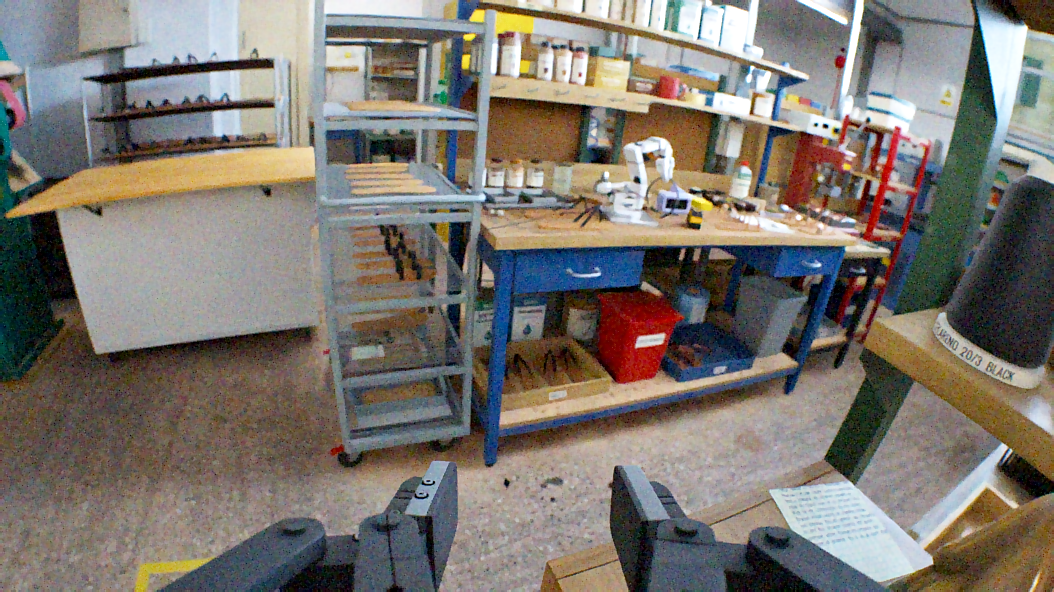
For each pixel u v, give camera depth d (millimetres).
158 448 1589
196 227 1926
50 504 1221
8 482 1229
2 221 1602
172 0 2469
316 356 2302
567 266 1474
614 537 129
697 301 2378
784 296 2314
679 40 1715
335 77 5176
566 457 1857
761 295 2203
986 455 890
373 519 95
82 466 1413
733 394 2345
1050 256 151
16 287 1732
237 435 1736
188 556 1222
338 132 5139
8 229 1659
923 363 200
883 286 2806
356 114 1152
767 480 1796
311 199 2124
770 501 265
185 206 1862
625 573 111
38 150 2501
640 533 100
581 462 1838
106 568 1096
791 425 2137
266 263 2154
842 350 2612
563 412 1788
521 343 2089
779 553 80
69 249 1671
